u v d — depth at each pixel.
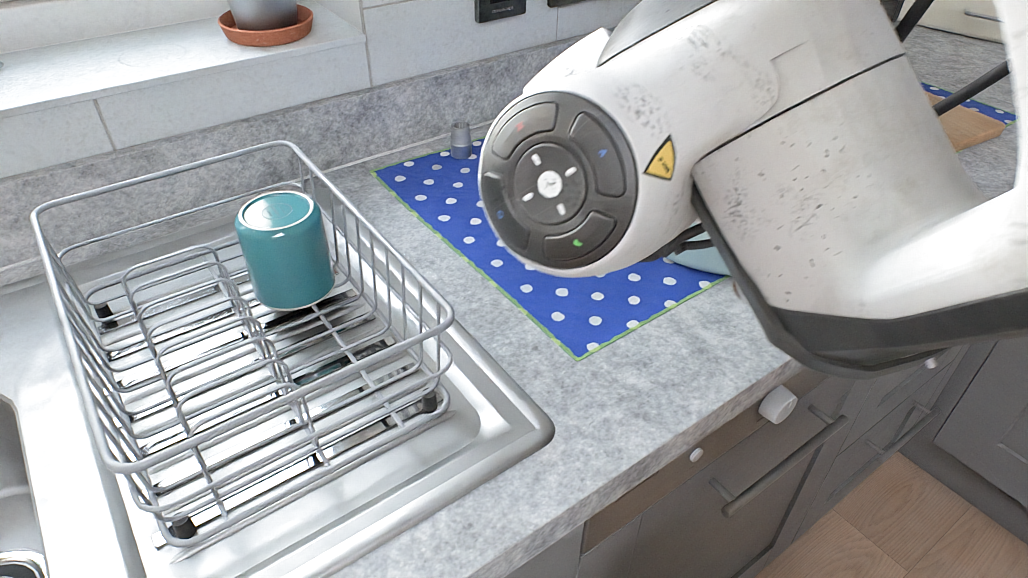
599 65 0.291
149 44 0.816
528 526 0.512
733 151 0.266
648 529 0.738
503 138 0.262
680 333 0.681
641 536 0.736
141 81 0.733
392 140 0.955
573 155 0.248
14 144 0.695
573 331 0.679
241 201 0.855
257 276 0.644
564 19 1.041
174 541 0.473
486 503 0.527
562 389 0.620
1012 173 0.951
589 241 0.253
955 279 0.182
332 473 0.527
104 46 0.808
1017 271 0.157
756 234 0.272
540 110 0.251
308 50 0.825
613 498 0.570
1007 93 1.170
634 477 0.574
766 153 0.257
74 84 0.721
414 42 0.908
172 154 0.783
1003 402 1.353
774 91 0.247
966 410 1.424
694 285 0.740
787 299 0.273
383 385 0.593
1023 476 1.376
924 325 0.209
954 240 0.182
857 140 0.245
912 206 0.244
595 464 0.557
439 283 0.736
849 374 0.273
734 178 0.270
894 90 0.249
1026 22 0.109
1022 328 0.168
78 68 0.755
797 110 0.249
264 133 0.837
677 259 0.753
